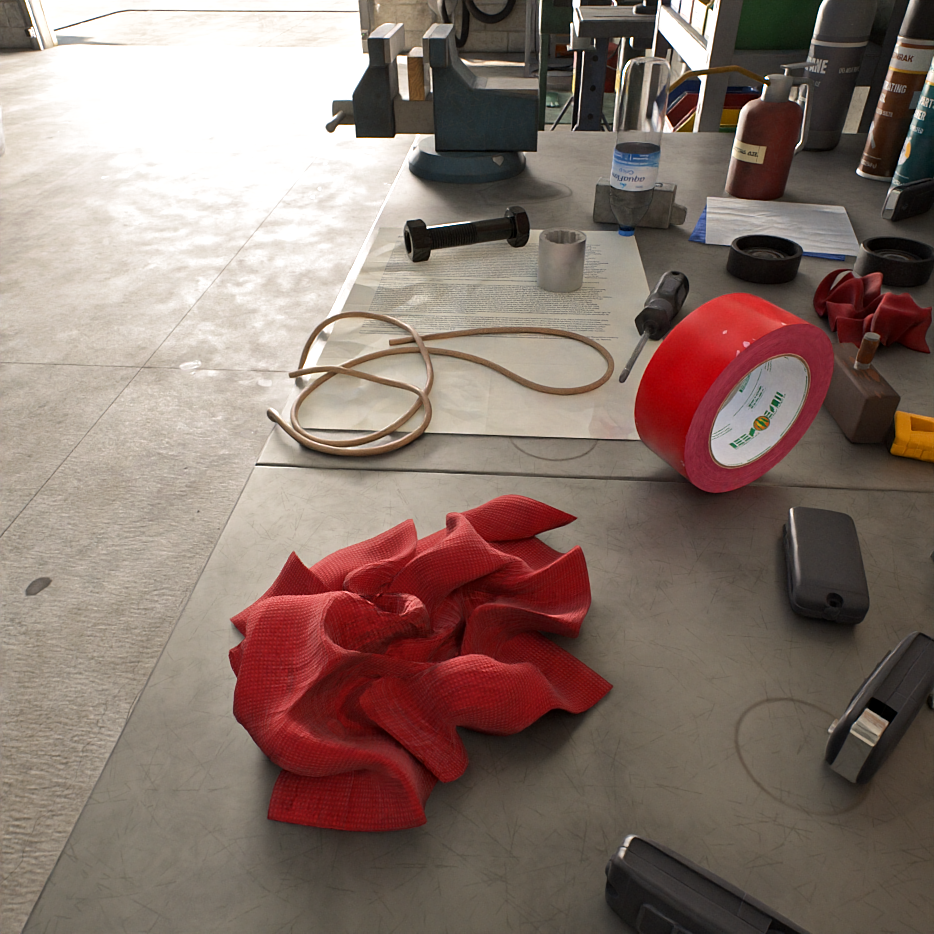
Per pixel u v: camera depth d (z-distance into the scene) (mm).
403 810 304
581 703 362
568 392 587
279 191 3775
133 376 2341
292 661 334
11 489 1901
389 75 989
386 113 1013
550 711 364
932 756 344
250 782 336
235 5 9824
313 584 400
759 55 1214
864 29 1029
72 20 8728
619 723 359
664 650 393
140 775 340
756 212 914
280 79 6003
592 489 498
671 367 446
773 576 434
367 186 3830
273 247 3182
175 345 2499
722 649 393
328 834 318
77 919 293
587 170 1064
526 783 335
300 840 316
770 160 924
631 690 373
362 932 288
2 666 1467
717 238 848
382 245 842
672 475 510
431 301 727
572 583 408
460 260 807
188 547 1728
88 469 1964
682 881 268
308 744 297
